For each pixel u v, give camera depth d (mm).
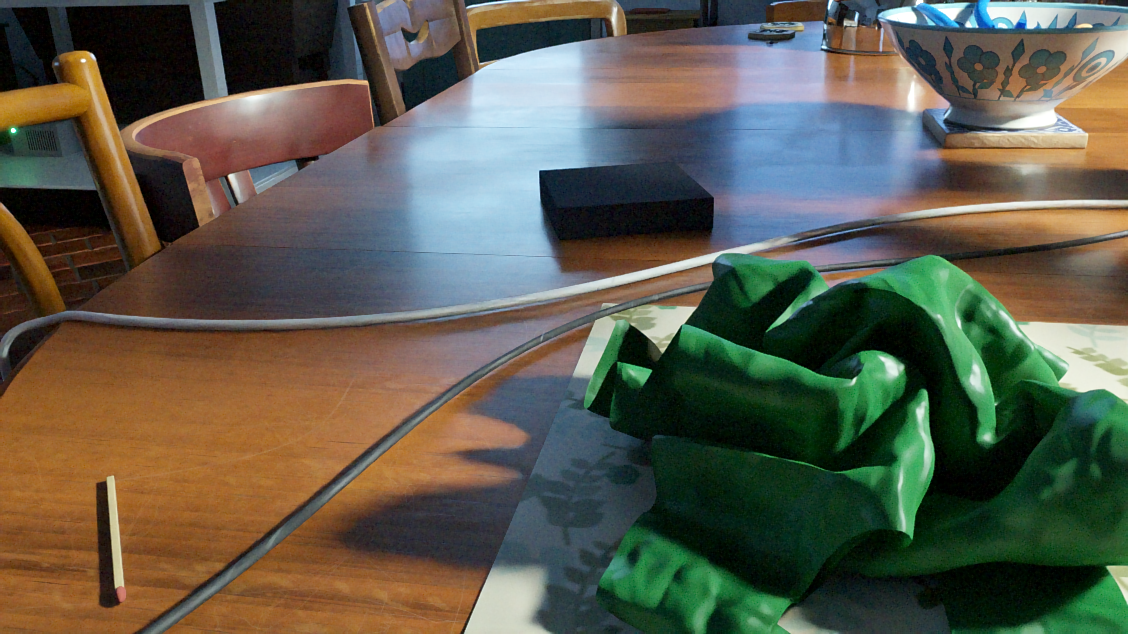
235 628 344
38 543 395
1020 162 907
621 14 2172
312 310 621
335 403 501
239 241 762
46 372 548
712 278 651
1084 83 922
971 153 945
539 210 814
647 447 448
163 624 340
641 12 3918
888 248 696
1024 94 924
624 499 409
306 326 588
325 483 430
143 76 4200
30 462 456
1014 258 668
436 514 405
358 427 476
